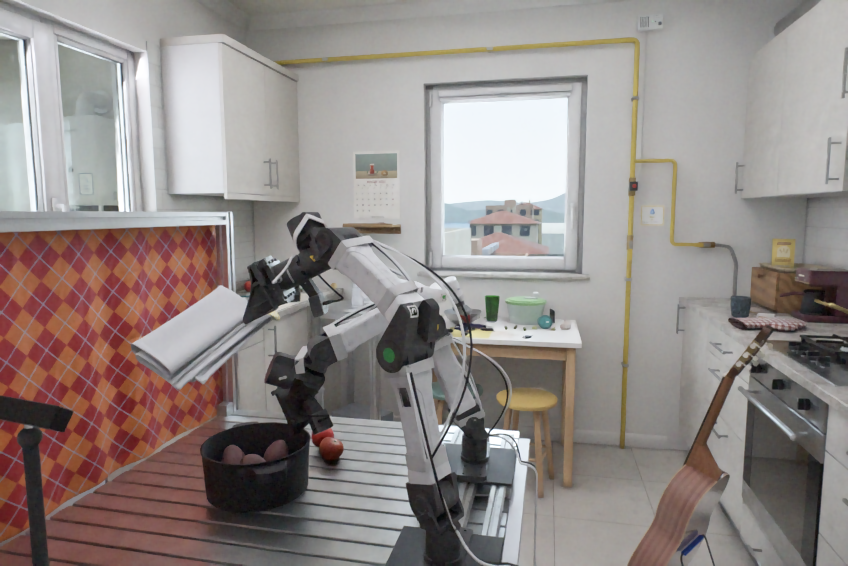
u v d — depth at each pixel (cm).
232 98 282.8
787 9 293.4
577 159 328.2
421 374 98.9
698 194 312.2
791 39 246.8
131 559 107.0
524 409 270.0
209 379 179.4
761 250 308.5
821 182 216.8
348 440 163.1
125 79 266.7
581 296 331.7
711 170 309.4
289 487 127.0
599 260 327.3
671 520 176.5
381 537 113.9
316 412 124.5
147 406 152.1
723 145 306.8
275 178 329.0
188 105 279.2
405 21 335.9
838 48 206.1
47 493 122.9
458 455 143.9
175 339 104.5
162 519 120.9
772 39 273.3
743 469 218.0
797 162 238.2
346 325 125.7
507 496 130.3
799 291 265.3
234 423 176.2
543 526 249.2
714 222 312.0
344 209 357.0
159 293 157.6
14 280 114.3
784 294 251.7
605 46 314.0
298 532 115.8
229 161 281.3
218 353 106.6
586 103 325.6
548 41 320.0
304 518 121.8
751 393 211.3
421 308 100.3
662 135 312.8
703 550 231.1
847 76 199.5
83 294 131.5
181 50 276.8
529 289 337.8
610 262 326.1
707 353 271.9
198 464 147.5
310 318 320.2
